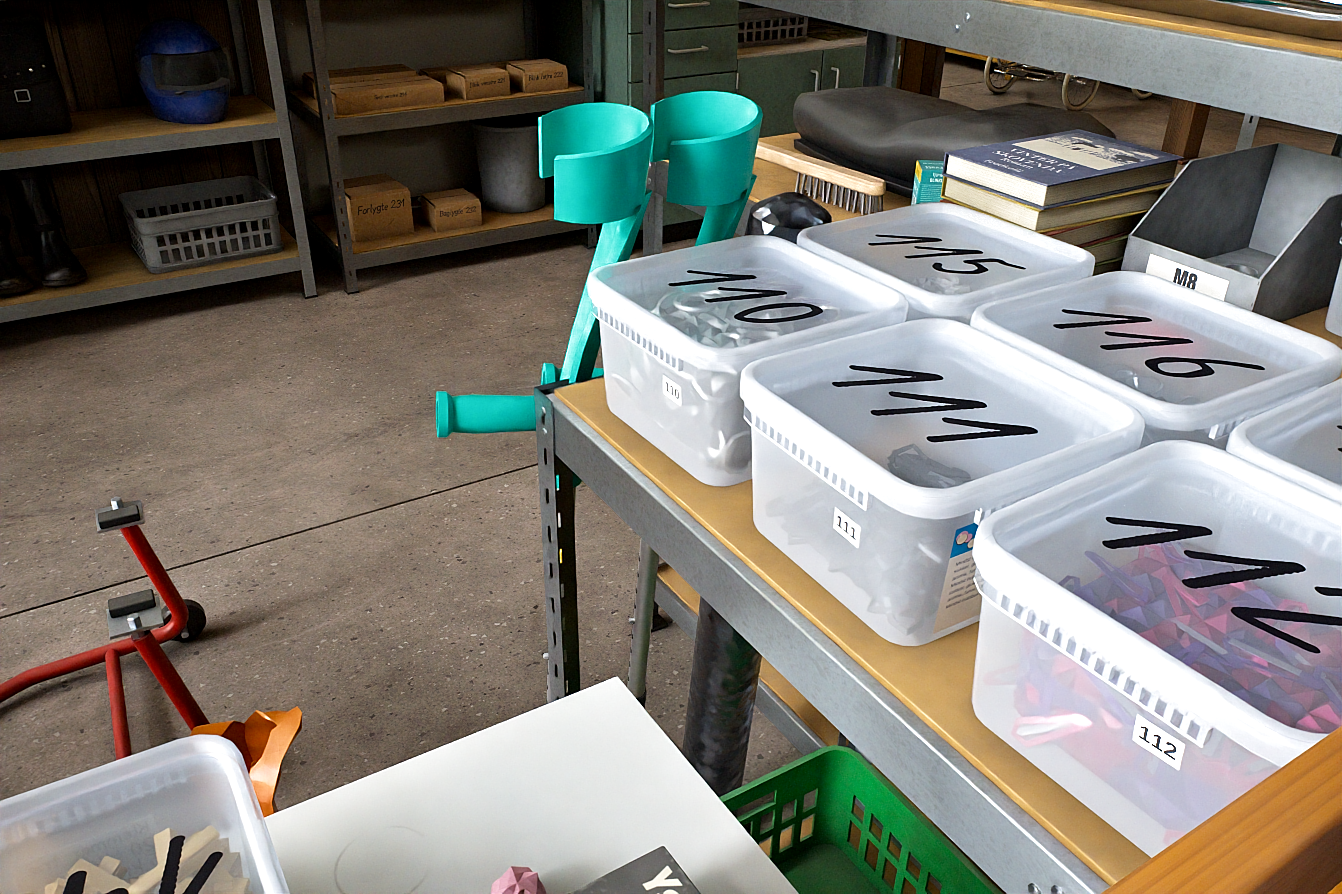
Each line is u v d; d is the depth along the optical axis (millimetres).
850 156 1500
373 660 1948
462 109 3390
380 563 2203
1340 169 1154
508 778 773
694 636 1880
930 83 4979
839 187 1400
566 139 904
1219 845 233
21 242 3326
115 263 3276
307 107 3331
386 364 3012
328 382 2911
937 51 4913
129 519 1751
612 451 859
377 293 3464
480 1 3722
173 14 3265
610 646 1990
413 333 3197
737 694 1393
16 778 1699
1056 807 545
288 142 3184
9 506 2368
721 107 941
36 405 2776
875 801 1329
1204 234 1203
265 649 1970
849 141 1469
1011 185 1090
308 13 3035
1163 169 1140
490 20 3769
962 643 654
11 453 2565
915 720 604
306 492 2433
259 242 3441
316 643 1987
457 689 1886
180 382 2899
